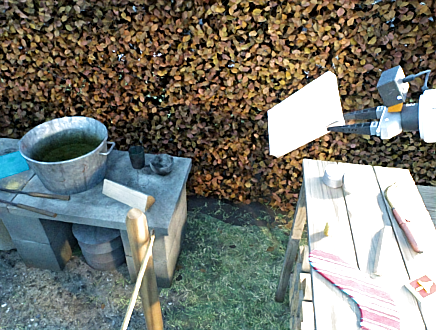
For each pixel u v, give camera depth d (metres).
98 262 1.840
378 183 1.166
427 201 1.703
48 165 1.459
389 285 0.859
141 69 1.916
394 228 1.005
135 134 2.052
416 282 0.851
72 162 1.476
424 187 1.784
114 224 1.508
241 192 2.330
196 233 2.115
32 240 1.751
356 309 0.808
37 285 1.828
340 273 0.876
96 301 1.755
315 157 2.164
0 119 2.188
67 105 2.028
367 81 1.801
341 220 1.027
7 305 1.739
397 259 0.920
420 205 1.080
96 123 1.731
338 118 0.702
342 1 1.438
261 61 1.672
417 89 1.605
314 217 1.036
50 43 1.800
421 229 1.003
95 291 1.804
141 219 1.006
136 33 1.763
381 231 0.988
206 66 1.698
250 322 1.679
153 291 1.228
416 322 0.785
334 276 0.869
